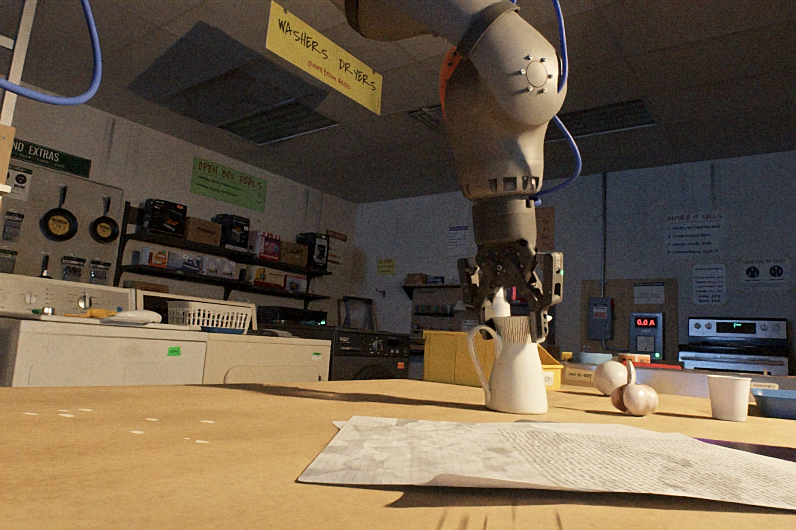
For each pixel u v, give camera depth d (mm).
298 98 4373
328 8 3132
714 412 675
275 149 5647
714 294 4870
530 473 308
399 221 7221
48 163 4455
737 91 3732
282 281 6015
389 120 4709
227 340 2260
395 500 252
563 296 5724
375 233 7439
